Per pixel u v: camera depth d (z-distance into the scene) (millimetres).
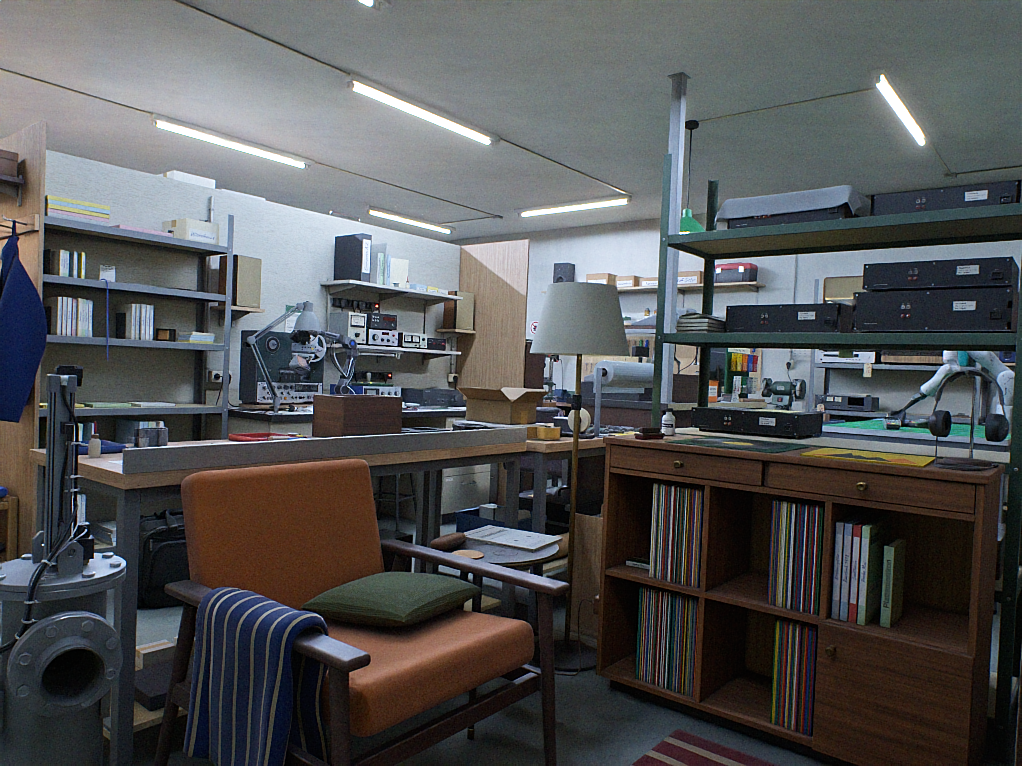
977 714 1973
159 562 3167
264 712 1425
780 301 6747
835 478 2081
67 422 1301
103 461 1994
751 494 2599
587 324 2654
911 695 1946
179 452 1899
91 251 3902
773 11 3234
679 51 3669
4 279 3239
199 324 4380
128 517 1827
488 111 4631
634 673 2550
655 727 2307
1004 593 2178
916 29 3343
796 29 3390
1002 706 2179
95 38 3798
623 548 2643
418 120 4854
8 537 3368
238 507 1882
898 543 2114
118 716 1831
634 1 3198
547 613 1884
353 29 3575
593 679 2651
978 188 2342
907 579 2302
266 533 1925
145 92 4546
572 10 3299
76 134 5477
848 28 3360
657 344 2889
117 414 3740
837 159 5321
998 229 2482
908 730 1950
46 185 3724
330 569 2048
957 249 5879
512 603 3056
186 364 4335
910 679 1948
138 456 1819
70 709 1219
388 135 5195
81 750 1310
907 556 2303
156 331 4127
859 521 2149
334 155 5749
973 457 2295
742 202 2783
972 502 1875
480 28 3510
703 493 2365
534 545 2381
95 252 3918
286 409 4297
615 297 2737
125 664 1838
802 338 2548
